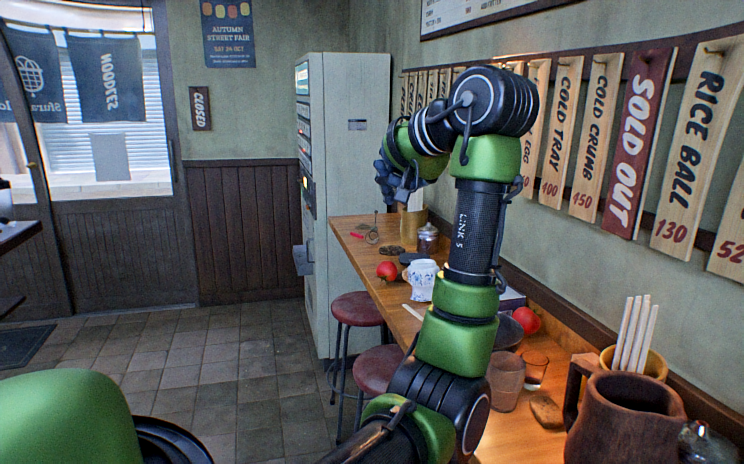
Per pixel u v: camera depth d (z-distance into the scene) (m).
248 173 2.994
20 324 2.920
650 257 0.765
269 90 2.869
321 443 1.971
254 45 2.765
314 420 2.112
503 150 0.466
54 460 0.154
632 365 0.682
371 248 1.605
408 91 1.883
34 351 2.607
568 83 0.896
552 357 0.956
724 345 0.650
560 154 0.932
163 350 2.661
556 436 0.733
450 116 0.487
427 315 0.525
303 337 2.813
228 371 2.468
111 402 0.184
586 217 0.866
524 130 0.489
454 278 0.507
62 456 0.155
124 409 0.189
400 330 1.056
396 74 2.020
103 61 2.757
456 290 0.497
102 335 2.802
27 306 2.926
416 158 0.564
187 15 2.628
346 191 2.160
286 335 2.835
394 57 2.031
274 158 2.994
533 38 1.037
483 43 1.260
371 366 1.478
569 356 0.959
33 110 2.743
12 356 2.562
